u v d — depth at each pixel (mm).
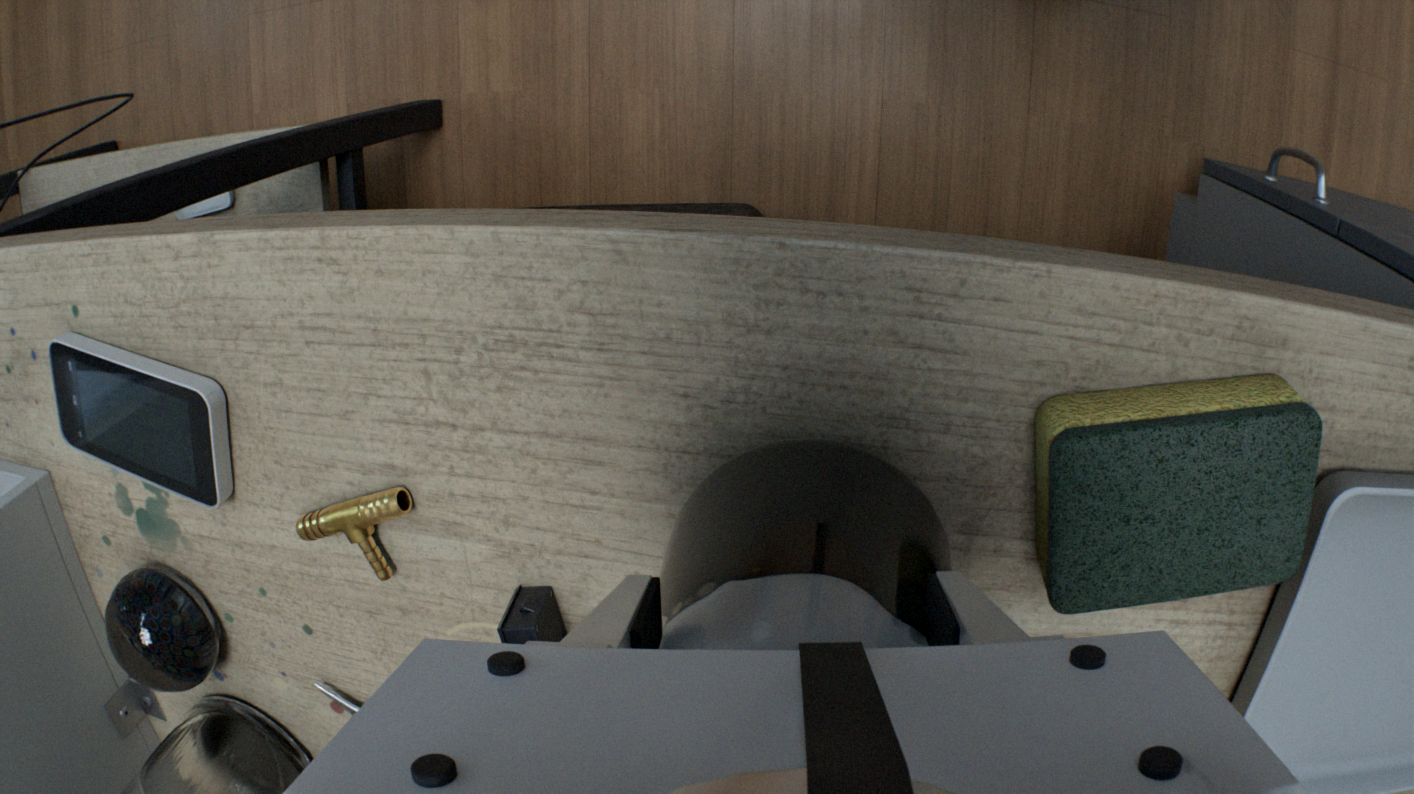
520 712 116
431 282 277
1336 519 245
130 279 302
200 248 289
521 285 272
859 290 252
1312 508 239
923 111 999
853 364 262
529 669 130
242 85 1140
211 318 302
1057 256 246
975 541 281
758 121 1046
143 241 293
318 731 403
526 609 309
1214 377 239
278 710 404
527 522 312
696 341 269
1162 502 227
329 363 299
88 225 524
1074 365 248
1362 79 817
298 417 313
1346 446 236
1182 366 240
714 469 288
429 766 98
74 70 1172
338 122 862
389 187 1176
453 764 99
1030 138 983
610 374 280
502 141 1117
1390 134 836
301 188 920
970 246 250
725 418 279
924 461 272
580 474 299
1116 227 1006
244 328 301
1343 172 884
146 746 445
